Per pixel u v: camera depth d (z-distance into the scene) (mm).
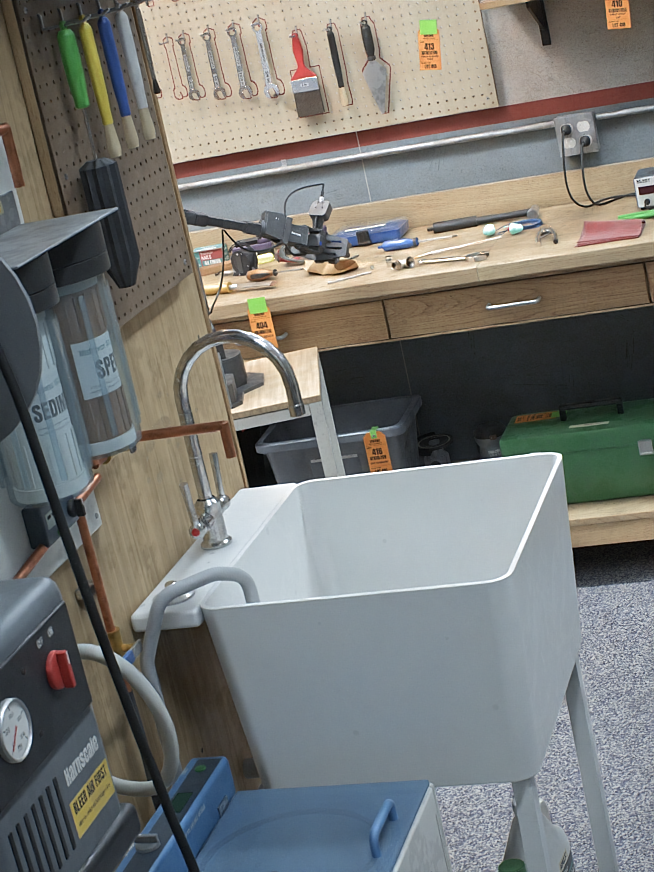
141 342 2995
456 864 3572
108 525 2793
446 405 5357
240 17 5113
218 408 3284
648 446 4685
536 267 4467
